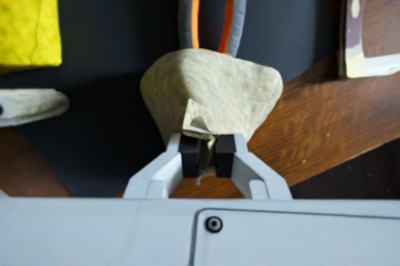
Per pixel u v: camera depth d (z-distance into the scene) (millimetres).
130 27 217
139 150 245
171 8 217
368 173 1310
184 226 53
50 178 247
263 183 74
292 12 229
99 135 237
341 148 275
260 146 263
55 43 199
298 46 237
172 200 61
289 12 228
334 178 1295
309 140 268
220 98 145
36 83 220
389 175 1328
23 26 179
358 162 1287
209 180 266
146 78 198
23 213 56
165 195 75
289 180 277
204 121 93
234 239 50
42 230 52
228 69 180
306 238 50
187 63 146
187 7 194
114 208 58
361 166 1295
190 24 198
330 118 264
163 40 222
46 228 53
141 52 223
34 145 233
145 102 211
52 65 211
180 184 264
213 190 270
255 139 261
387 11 242
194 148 93
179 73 131
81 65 220
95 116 232
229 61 185
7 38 177
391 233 51
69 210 57
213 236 51
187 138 99
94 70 222
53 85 222
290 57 239
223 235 51
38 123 228
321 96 257
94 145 239
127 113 235
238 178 93
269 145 264
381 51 252
